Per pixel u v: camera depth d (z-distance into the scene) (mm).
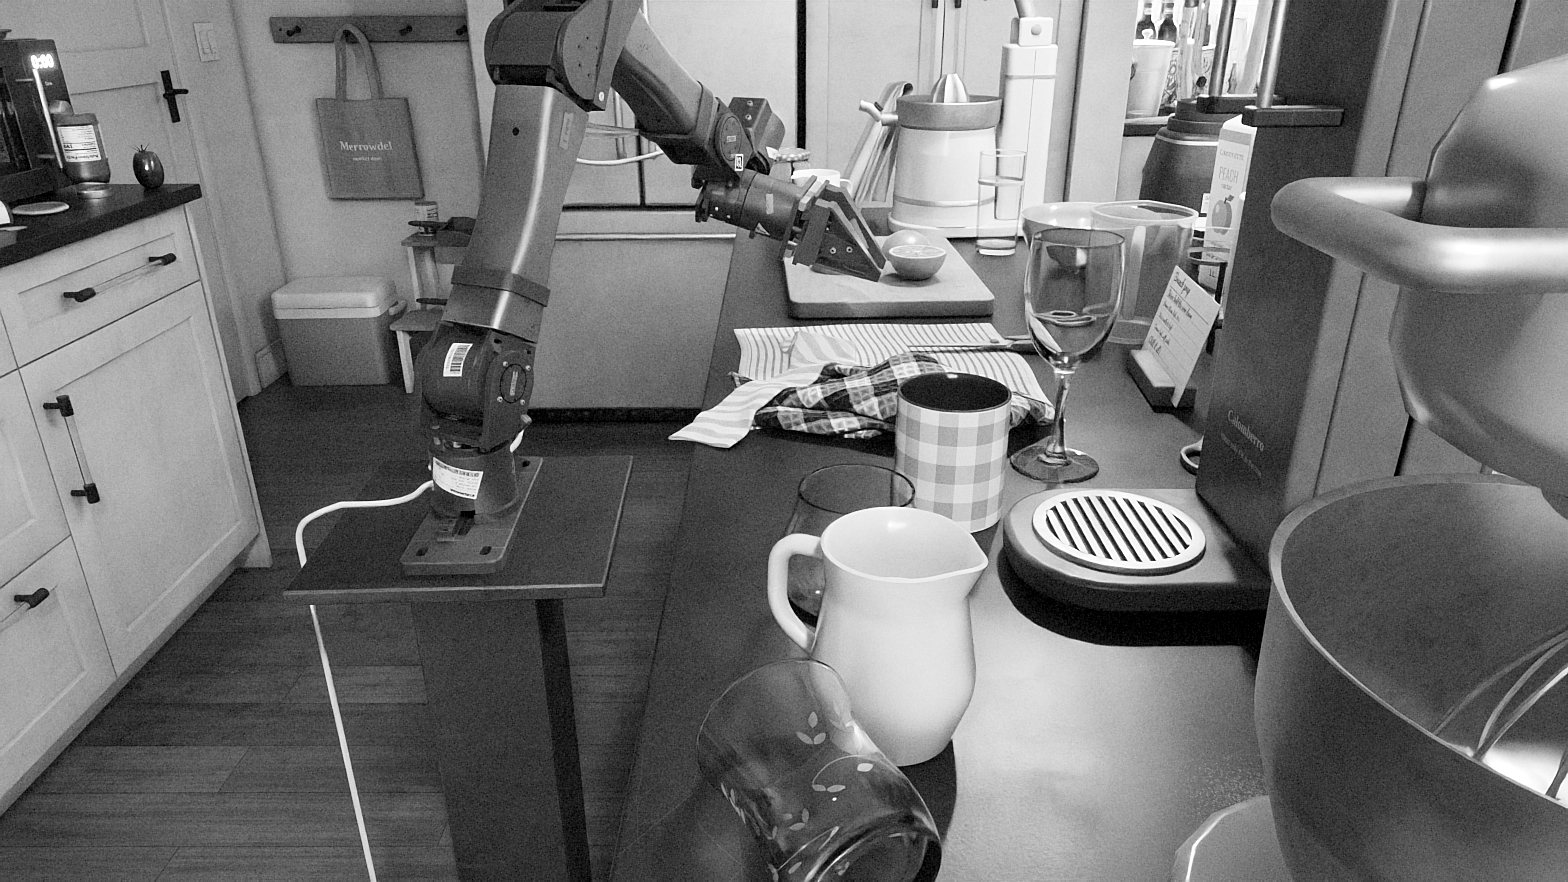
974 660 522
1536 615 410
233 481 2368
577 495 880
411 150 3643
